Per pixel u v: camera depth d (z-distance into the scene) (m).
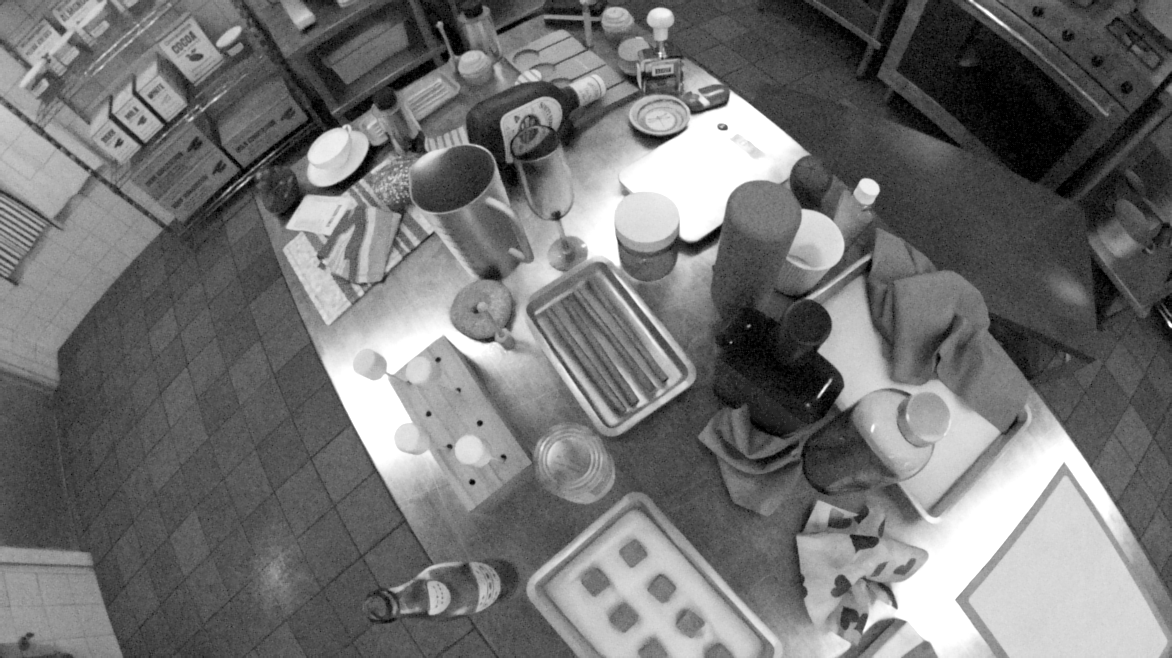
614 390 0.604
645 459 0.585
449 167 0.529
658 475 0.580
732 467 0.569
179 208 1.519
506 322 0.618
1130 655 0.506
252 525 1.423
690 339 0.622
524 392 0.604
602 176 0.687
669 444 0.589
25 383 1.351
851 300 0.632
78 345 1.615
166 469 1.464
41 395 1.439
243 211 1.767
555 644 0.531
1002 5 1.118
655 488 0.576
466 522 0.565
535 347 0.619
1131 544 0.550
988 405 0.593
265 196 0.649
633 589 0.543
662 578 0.533
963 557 0.553
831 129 1.284
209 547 1.397
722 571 0.553
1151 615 0.519
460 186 0.565
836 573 0.498
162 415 1.522
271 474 1.469
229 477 1.464
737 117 0.721
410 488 0.574
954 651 0.524
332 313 0.630
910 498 0.548
